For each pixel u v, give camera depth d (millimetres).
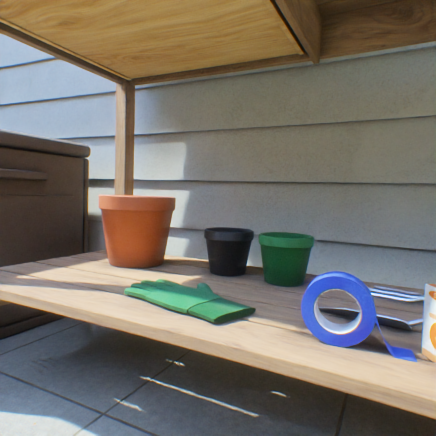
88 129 1314
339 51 816
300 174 958
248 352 425
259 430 651
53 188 1111
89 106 1315
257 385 801
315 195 948
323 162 931
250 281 760
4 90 1529
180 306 541
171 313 542
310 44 748
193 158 1115
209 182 1098
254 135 1024
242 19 686
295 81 963
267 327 498
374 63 875
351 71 899
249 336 464
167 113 1154
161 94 1168
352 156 899
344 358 412
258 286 726
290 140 974
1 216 971
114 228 834
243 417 686
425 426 689
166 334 480
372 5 782
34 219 1057
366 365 398
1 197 969
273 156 995
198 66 943
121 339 1022
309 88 945
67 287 668
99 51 871
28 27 764
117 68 984
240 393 766
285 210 984
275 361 410
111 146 1274
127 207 810
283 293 675
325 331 448
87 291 645
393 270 867
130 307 564
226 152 1063
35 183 1057
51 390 759
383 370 388
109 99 1272
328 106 921
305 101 949
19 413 683
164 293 596
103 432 634
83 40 813
